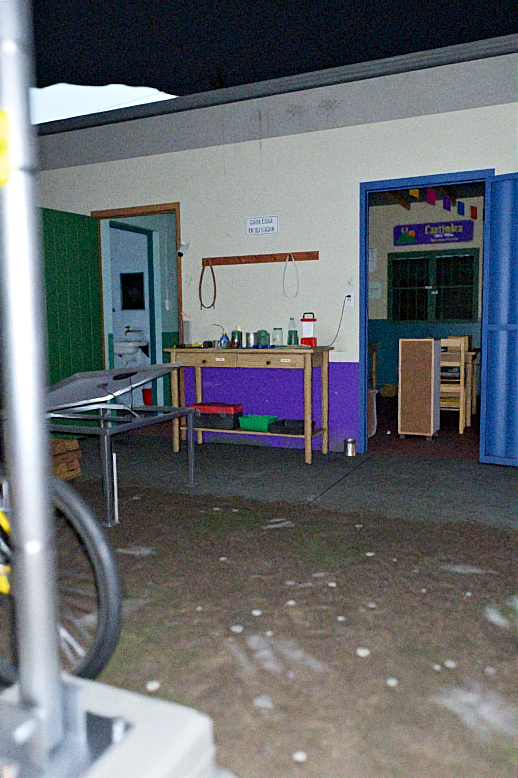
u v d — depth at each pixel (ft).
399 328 29.640
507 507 11.294
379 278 29.811
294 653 6.373
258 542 9.635
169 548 9.423
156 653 6.406
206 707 5.490
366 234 15.701
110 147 18.412
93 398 13.601
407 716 5.331
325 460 15.365
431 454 15.914
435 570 8.463
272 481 13.371
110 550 5.168
